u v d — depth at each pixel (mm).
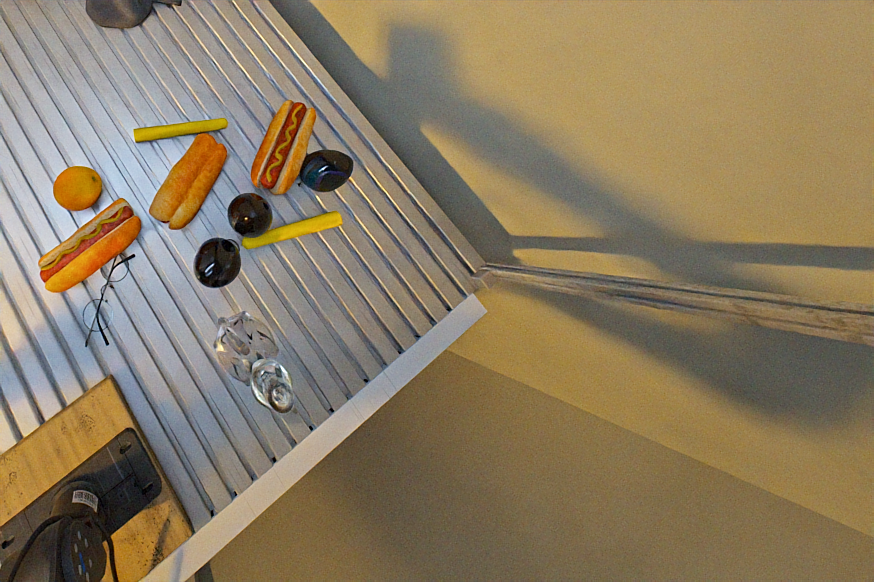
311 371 484
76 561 311
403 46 568
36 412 466
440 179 650
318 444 463
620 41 350
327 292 511
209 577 779
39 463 432
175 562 427
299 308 505
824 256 311
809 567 390
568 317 570
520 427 682
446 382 866
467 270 537
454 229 541
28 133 575
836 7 247
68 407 454
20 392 467
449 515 624
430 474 702
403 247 535
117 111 577
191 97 600
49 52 615
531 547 529
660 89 343
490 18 438
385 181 558
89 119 584
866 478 364
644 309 463
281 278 515
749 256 351
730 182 336
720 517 454
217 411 478
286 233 513
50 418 458
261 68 615
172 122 575
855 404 342
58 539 318
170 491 430
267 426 465
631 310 478
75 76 591
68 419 445
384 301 510
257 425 465
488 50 460
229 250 467
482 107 508
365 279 518
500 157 525
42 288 502
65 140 561
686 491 490
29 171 546
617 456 564
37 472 430
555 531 530
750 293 292
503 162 525
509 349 735
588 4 355
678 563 442
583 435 613
